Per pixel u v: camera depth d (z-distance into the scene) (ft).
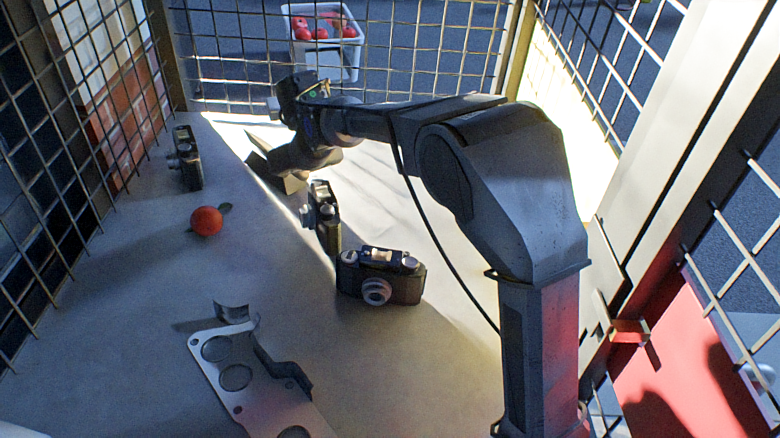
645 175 1.528
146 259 2.486
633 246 1.593
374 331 2.253
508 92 3.300
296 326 2.247
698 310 1.377
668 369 1.499
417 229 2.774
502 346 1.190
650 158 1.505
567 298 1.088
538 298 1.044
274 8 11.836
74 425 1.857
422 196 2.993
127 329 2.179
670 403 1.480
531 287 1.013
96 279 2.373
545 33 2.795
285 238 2.657
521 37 3.048
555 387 1.162
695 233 1.411
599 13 13.020
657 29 12.413
